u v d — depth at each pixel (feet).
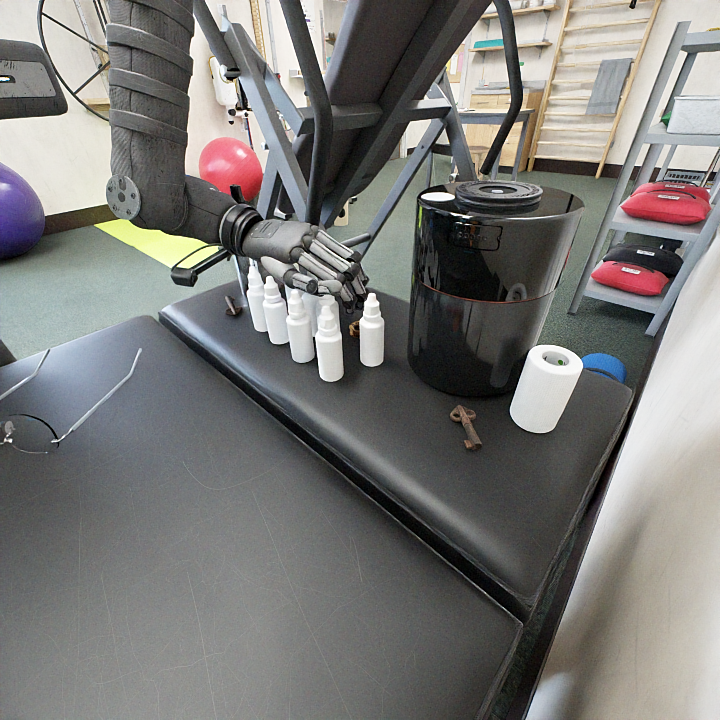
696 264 5.020
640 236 8.813
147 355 1.521
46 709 0.645
